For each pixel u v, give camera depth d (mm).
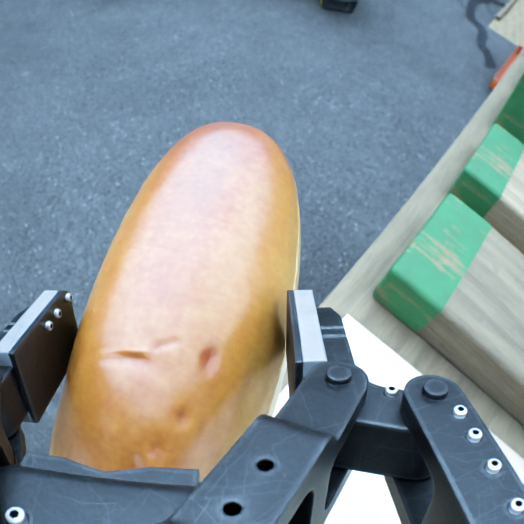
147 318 113
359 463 84
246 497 54
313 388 82
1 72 1614
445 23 2226
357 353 268
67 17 1848
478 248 273
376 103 1710
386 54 1918
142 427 105
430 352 275
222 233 124
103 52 1709
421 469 80
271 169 143
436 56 1991
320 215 1395
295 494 54
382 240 313
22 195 1318
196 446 107
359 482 230
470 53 2084
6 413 91
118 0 1949
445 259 265
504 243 278
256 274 125
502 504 52
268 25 1918
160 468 67
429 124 1694
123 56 1701
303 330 104
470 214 286
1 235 1240
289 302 117
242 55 1768
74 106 1531
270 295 127
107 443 105
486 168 312
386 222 1414
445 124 1712
